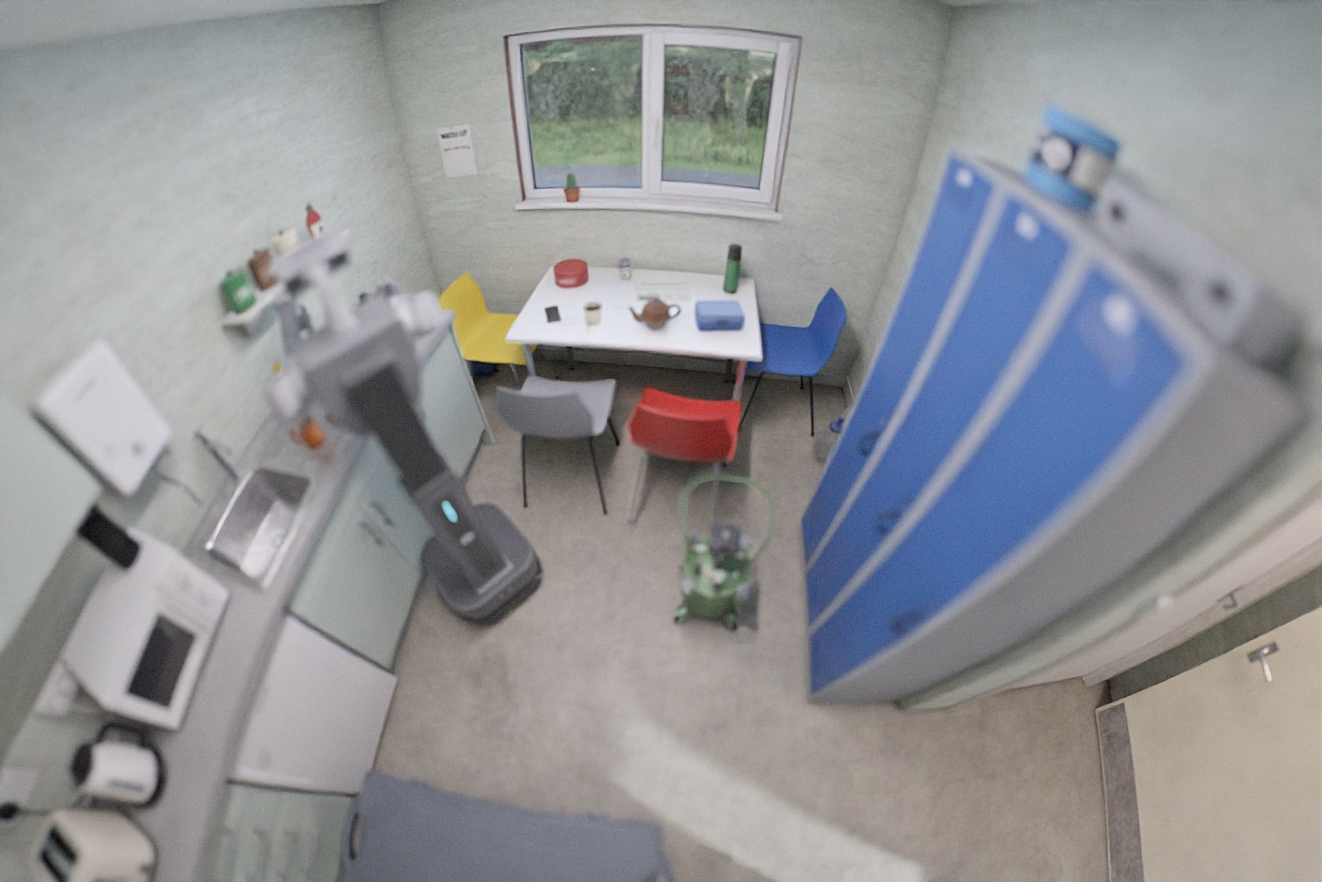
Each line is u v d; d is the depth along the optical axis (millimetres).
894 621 973
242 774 685
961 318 855
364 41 1253
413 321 1058
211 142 775
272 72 882
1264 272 297
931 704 1473
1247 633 760
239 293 1029
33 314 372
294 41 899
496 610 1758
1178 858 602
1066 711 1464
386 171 1792
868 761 1461
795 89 1577
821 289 2392
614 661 1750
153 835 404
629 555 2078
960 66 1197
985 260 745
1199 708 818
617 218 2199
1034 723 1461
